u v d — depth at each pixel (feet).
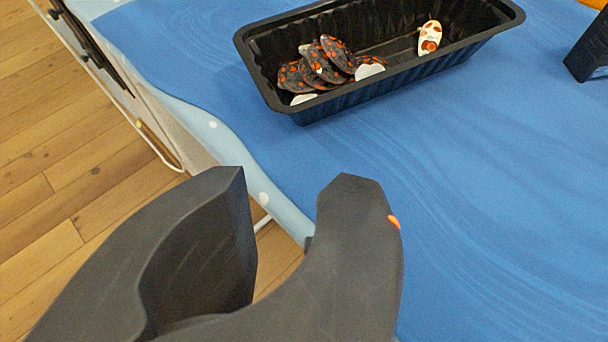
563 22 1.036
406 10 0.994
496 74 0.938
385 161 0.804
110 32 1.123
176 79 0.988
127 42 1.091
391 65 0.975
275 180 0.790
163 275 0.292
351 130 0.859
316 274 0.252
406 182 0.771
